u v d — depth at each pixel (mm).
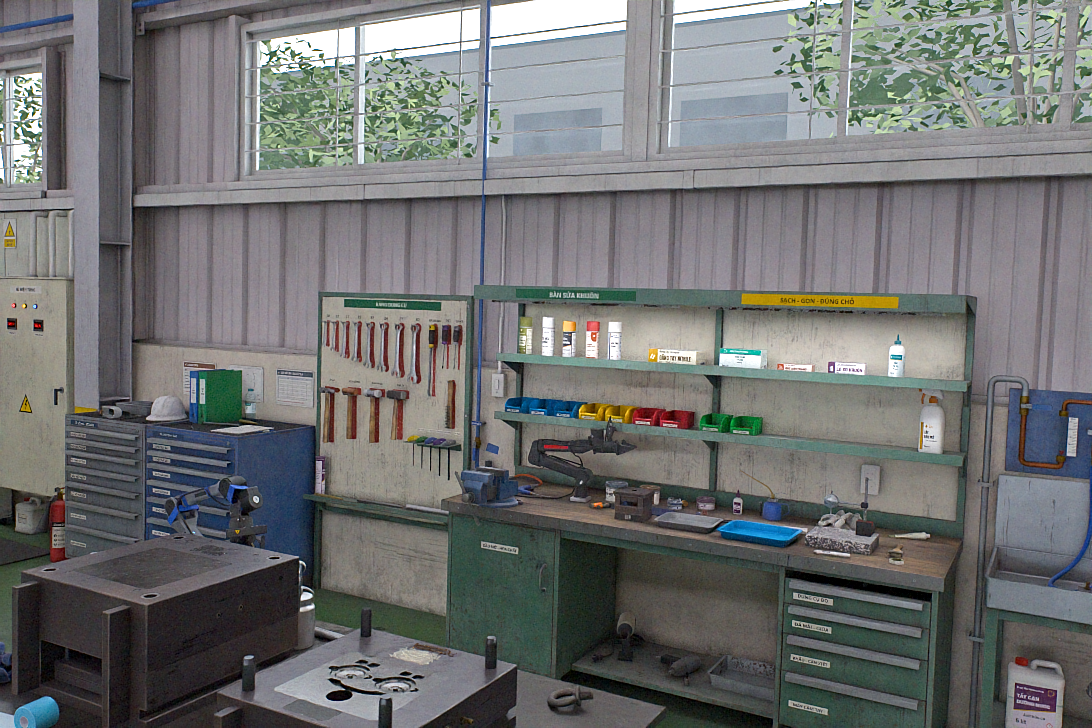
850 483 4207
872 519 4159
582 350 4831
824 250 4407
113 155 6396
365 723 2036
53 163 7064
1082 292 3911
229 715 2106
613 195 4936
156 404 5882
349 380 5577
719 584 4548
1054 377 3969
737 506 4327
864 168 4101
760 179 4324
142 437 5594
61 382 6425
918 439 4061
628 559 4777
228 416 5875
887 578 3486
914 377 4059
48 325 6470
